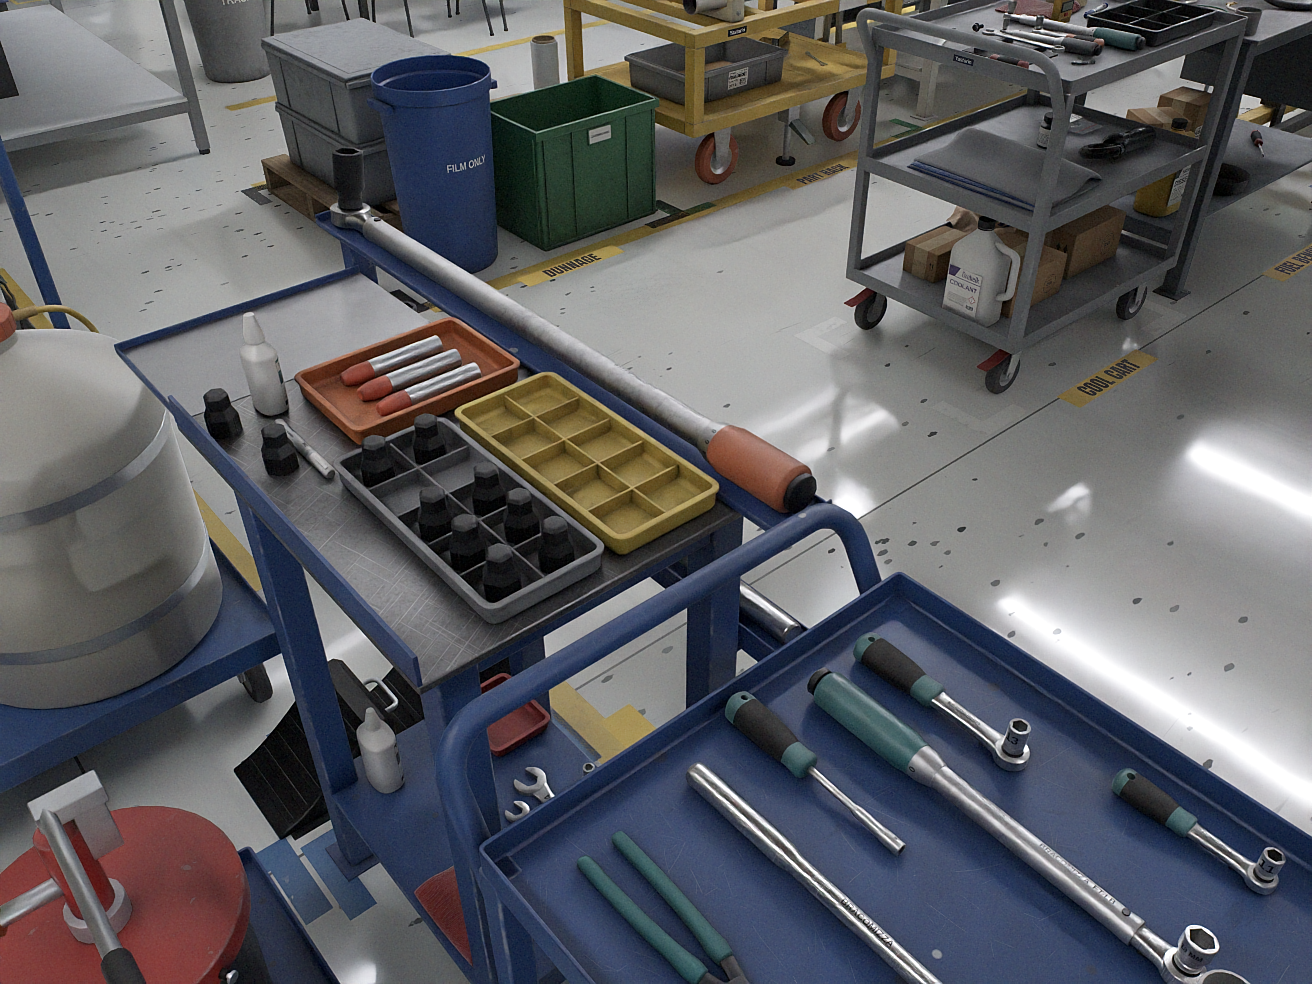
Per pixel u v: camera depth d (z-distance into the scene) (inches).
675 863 38.45
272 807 80.23
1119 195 116.59
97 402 71.00
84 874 43.76
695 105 157.36
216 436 55.33
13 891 54.18
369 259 70.80
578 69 175.63
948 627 47.36
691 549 52.41
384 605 45.88
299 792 80.17
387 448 53.43
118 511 72.53
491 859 38.35
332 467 52.67
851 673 45.39
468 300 64.87
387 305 66.39
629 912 36.39
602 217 156.76
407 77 142.70
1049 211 108.75
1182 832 38.72
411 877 67.25
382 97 134.01
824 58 183.20
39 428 68.40
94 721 76.10
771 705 44.07
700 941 35.77
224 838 56.48
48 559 70.73
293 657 64.55
